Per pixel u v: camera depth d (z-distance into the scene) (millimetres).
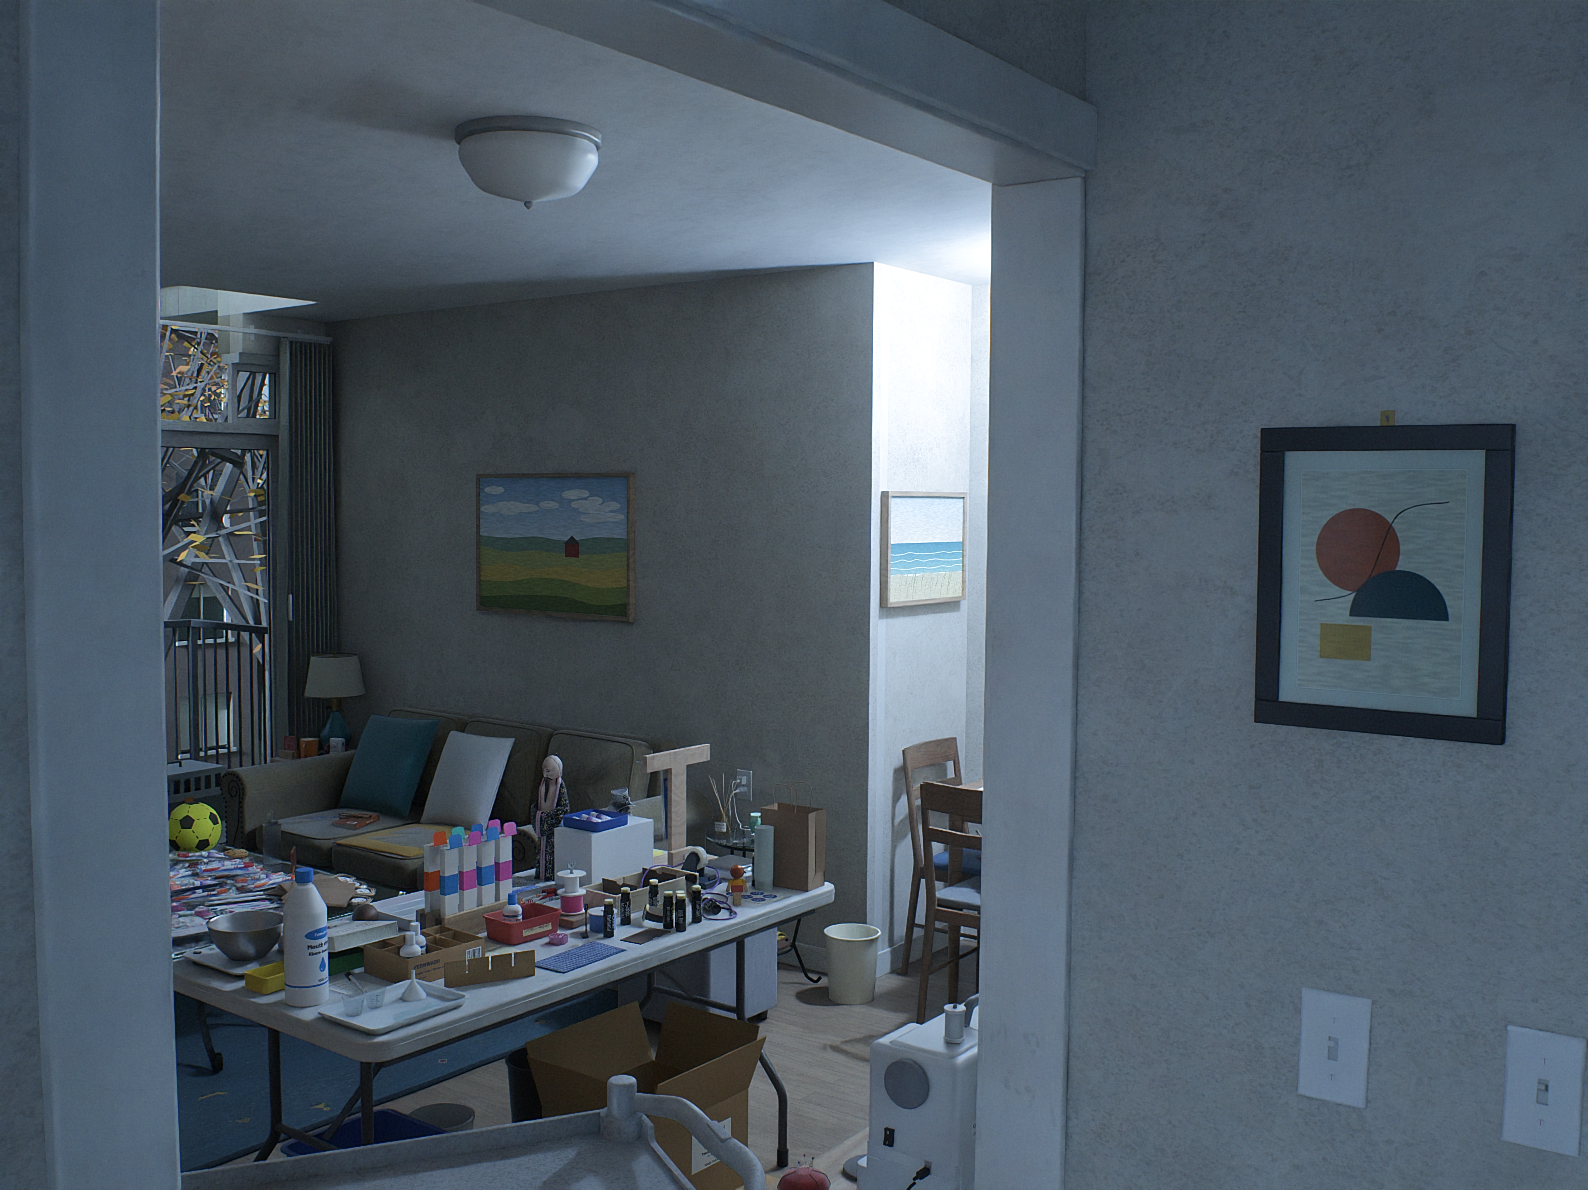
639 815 5476
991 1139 1738
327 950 2987
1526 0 1354
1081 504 1651
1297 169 1491
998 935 1721
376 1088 4380
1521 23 1358
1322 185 1477
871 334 5331
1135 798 1628
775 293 5576
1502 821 1403
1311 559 1487
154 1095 776
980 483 5880
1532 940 1390
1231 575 1552
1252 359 1528
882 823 5513
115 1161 759
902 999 5272
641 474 6016
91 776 742
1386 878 1470
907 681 5608
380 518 7014
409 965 3074
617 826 3843
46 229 711
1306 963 1522
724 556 5779
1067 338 1636
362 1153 1916
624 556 6059
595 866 3775
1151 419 1597
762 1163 3940
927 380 5630
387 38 2735
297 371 6943
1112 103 1606
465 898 3452
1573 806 1364
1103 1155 1668
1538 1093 1390
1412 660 1434
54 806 727
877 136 1456
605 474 6088
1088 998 1672
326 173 3887
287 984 2952
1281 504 1495
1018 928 1705
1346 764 1489
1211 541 1564
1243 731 1552
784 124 3369
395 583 6969
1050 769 1672
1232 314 1539
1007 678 1700
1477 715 1393
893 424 5455
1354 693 1469
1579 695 1358
